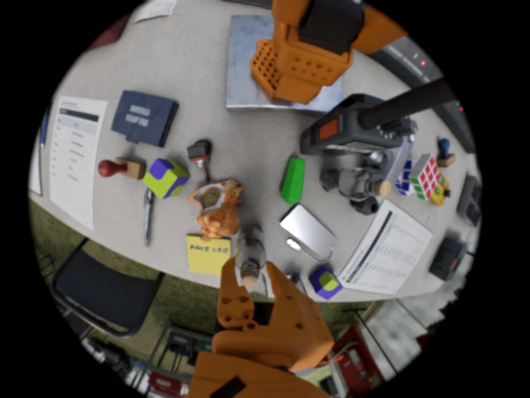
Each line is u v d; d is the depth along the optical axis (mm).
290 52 67
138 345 1488
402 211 215
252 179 199
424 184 146
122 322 254
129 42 138
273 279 117
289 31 61
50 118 152
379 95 170
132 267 1084
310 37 56
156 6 118
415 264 251
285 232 217
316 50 63
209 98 172
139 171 177
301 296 87
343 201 208
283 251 224
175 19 135
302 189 186
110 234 215
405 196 209
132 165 172
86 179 189
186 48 151
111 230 213
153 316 1249
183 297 1158
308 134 158
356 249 229
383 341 907
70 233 1008
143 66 153
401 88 165
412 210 217
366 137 77
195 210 207
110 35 113
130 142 181
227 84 155
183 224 211
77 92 149
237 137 186
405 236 229
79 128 166
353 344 1054
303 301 78
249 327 56
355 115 75
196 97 171
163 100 156
